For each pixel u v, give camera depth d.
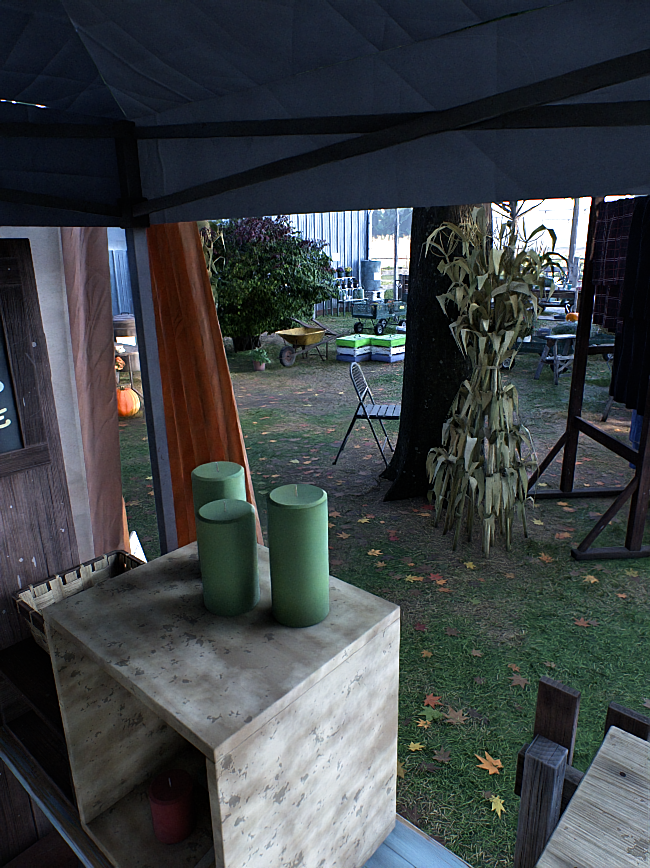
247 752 0.586
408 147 0.822
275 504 0.684
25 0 0.836
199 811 0.885
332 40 0.807
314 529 0.689
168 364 1.385
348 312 16.931
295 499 0.699
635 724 0.902
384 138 0.792
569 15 0.659
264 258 9.476
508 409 3.514
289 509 0.675
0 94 1.025
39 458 1.067
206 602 0.757
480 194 0.771
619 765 0.500
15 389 1.014
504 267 3.378
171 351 1.381
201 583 0.822
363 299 16.401
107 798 0.887
